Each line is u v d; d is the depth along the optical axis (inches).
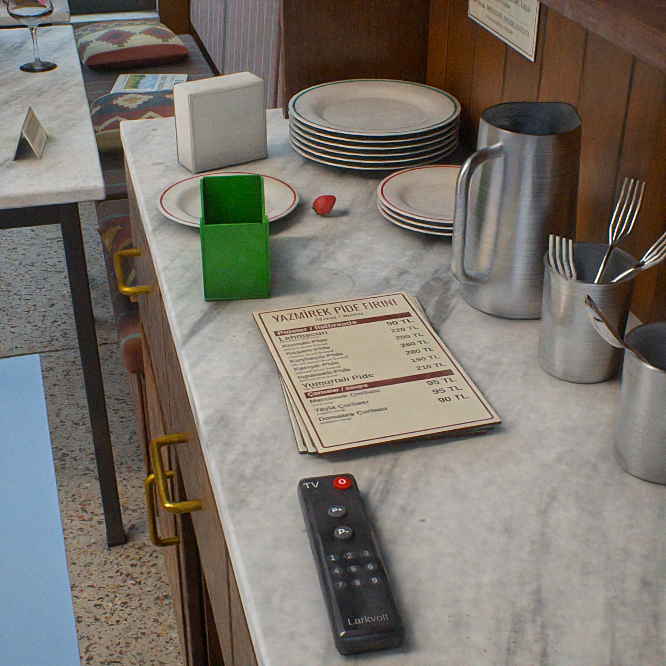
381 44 61.66
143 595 77.80
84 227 131.23
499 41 52.39
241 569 30.44
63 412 97.51
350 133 53.23
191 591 56.41
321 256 47.27
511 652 27.78
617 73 41.81
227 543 32.54
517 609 29.09
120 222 82.66
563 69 46.19
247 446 35.33
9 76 85.30
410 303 42.69
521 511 32.58
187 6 140.20
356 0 60.04
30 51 91.25
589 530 31.85
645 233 41.27
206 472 36.48
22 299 115.61
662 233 40.07
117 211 91.38
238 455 34.91
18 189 65.94
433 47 61.52
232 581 32.50
